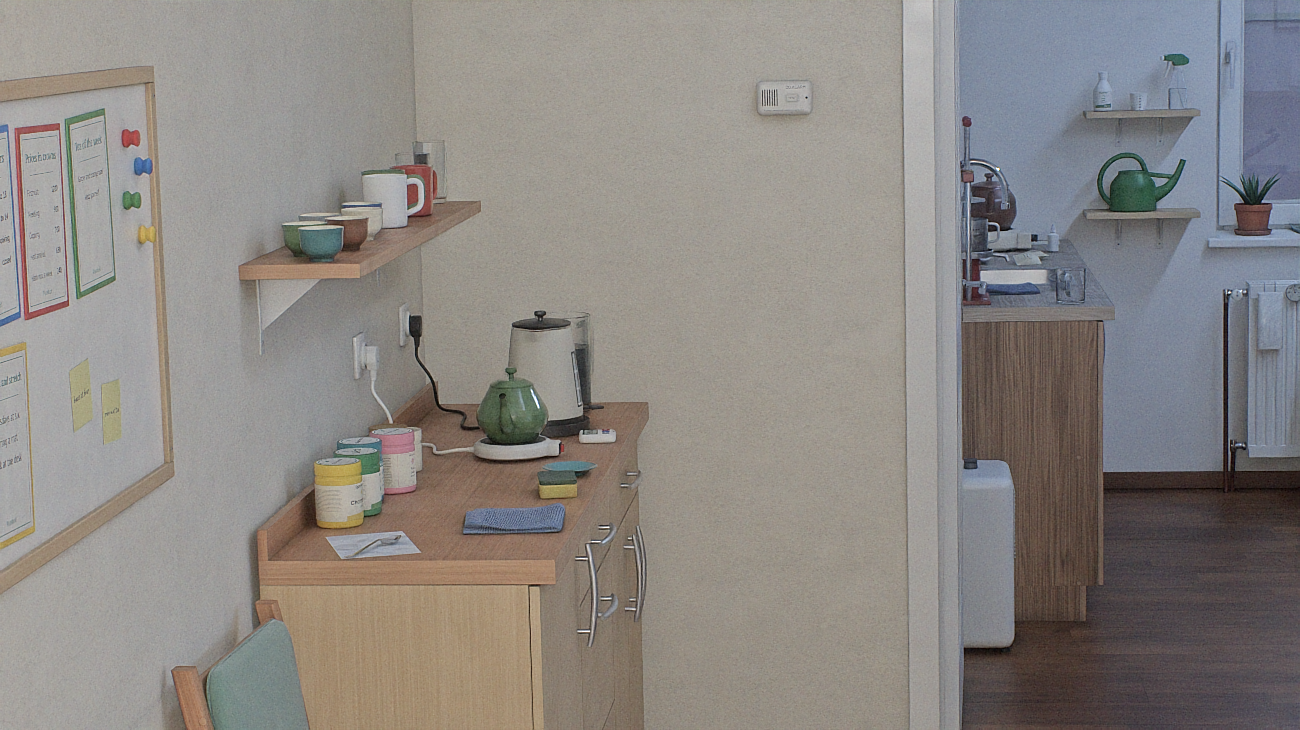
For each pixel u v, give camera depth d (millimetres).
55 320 3135
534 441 4946
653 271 5572
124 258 3418
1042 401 7248
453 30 5536
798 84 5455
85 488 3244
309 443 4530
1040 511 7294
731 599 5661
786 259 5543
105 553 3361
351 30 4916
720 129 5516
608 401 5622
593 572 4517
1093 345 7213
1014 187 9098
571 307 5600
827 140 5498
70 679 3214
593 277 5586
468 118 5561
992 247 8665
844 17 5458
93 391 3280
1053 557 7309
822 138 5499
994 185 8685
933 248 5498
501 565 4063
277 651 3880
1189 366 9134
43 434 3087
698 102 5511
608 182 5554
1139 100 8905
